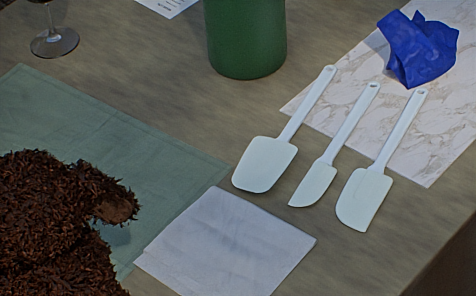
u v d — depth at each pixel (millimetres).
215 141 1290
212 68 1390
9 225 852
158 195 1228
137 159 1272
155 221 1199
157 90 1362
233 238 1173
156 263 1152
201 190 1231
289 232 1169
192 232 1180
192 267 1145
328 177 1226
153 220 1200
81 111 1338
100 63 1407
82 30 1462
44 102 1354
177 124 1315
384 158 1246
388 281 1128
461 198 1210
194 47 1423
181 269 1143
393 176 1238
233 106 1335
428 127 1292
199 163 1263
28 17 1492
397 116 1308
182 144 1287
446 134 1283
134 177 1250
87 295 931
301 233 1167
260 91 1353
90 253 949
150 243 1160
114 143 1293
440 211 1197
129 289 1131
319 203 1212
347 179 1237
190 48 1422
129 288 1132
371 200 1201
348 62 1386
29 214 854
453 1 1477
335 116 1312
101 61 1410
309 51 1408
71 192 885
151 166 1262
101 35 1452
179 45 1428
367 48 1405
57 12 1496
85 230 980
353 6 1477
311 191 1209
